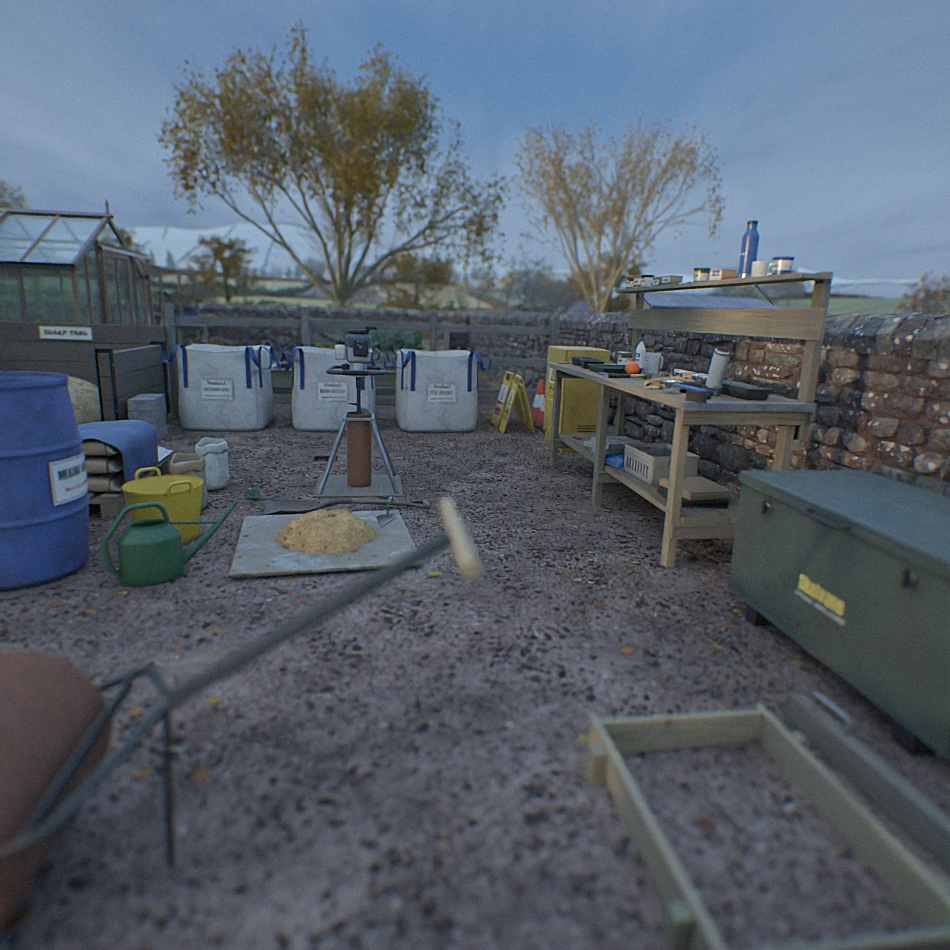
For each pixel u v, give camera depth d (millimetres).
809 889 1476
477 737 1967
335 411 6716
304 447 5991
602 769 1779
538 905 1414
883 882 1500
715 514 3373
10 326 6899
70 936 1310
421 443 6376
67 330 6973
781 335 3415
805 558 2387
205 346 7158
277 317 17259
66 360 7053
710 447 5009
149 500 3325
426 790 1738
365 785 1748
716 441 4970
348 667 2326
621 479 4108
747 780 1820
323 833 1588
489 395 7939
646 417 6200
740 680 2331
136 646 2426
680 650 2528
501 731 2000
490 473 5252
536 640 2571
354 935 1332
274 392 7561
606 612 2836
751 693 2241
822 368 3767
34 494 2804
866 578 2091
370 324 7542
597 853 1555
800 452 3999
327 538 3334
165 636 2506
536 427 7429
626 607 2891
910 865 1426
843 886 1486
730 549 3674
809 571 2365
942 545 1910
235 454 5623
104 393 5753
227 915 1367
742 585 2796
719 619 2805
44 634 2491
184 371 6453
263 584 3006
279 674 2272
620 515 4245
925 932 1266
